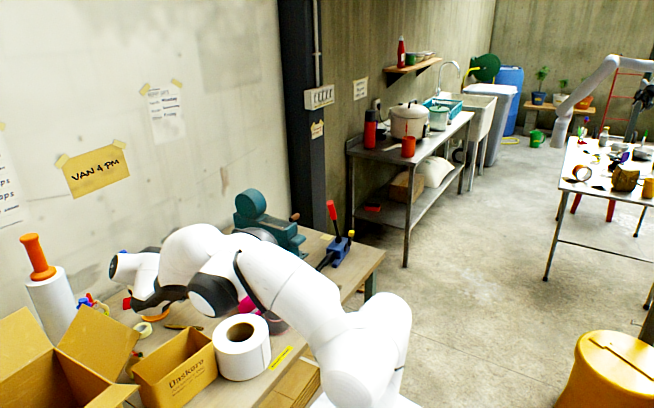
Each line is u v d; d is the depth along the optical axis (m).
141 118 1.414
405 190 3.106
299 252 1.684
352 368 0.645
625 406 1.561
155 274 1.070
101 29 1.237
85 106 1.244
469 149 4.736
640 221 3.218
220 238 0.874
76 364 0.919
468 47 5.035
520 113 6.224
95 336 0.934
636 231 3.264
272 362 1.174
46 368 0.946
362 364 0.652
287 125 2.133
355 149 2.789
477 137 3.874
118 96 1.327
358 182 3.075
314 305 0.715
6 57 1.049
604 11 5.249
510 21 5.825
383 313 0.752
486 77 5.233
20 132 1.111
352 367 0.646
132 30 1.321
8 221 1.129
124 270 1.086
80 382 0.956
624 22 5.190
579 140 3.179
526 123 5.745
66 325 1.140
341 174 2.807
